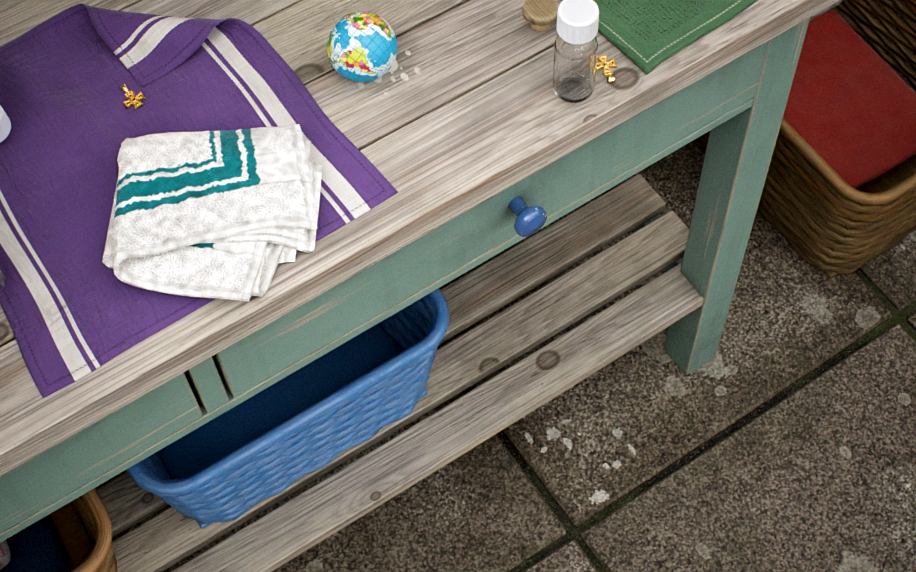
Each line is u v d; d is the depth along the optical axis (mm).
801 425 1922
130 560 1631
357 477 1673
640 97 1231
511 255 1826
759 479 1883
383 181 1185
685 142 1401
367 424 1643
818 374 1971
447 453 1684
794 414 1931
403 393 1632
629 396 1956
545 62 1246
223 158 1167
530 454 1918
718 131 1519
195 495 1506
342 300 1241
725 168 1548
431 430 1701
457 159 1195
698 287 1776
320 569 1846
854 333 1991
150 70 1259
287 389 1730
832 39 2153
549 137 1203
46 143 1222
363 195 1178
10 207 1190
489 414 1709
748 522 1852
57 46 1283
